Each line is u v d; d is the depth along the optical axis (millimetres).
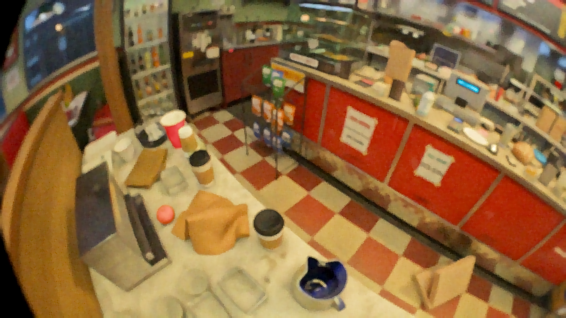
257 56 2568
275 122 1580
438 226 1356
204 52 1942
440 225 1342
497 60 1940
